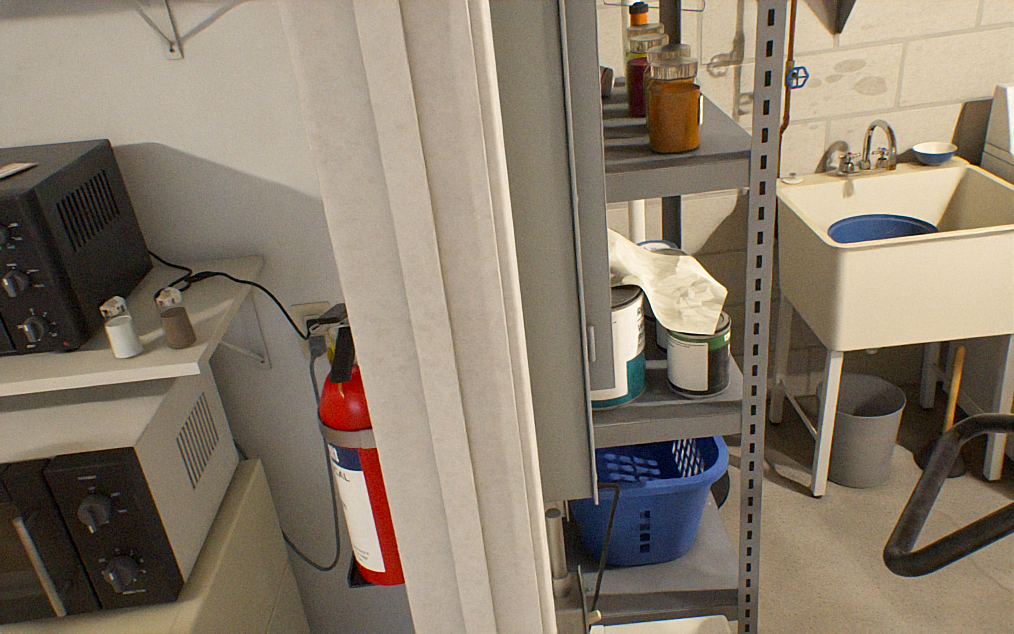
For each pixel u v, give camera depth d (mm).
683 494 1556
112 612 1262
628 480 1908
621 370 1386
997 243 2158
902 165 2620
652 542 1635
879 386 2633
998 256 2178
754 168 1174
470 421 690
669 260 1626
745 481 1431
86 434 1198
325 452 1554
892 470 2659
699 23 2455
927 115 2608
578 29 708
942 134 2637
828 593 2247
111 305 1111
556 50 692
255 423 1619
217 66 1311
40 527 1169
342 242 612
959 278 2206
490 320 647
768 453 2794
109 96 1328
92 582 1220
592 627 1487
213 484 1418
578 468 892
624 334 1359
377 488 989
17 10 1268
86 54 1298
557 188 747
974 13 2477
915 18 2475
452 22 545
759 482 1433
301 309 1504
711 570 1646
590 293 823
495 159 594
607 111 1498
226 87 1326
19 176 1140
